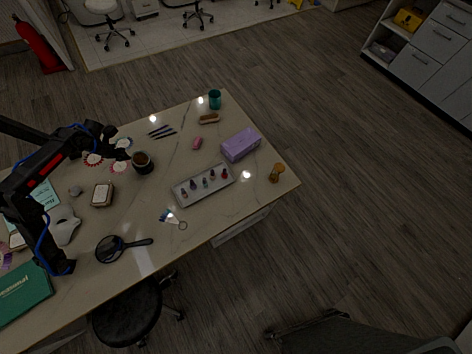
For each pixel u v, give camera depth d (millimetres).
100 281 799
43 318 736
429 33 2155
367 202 1871
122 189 978
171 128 1152
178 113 1217
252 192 1009
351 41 3082
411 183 1991
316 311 1457
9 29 2360
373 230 1753
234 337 1363
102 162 1039
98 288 788
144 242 863
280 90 2497
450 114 2299
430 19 2103
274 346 1353
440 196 1943
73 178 990
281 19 3261
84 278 800
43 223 634
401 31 2393
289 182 1046
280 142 2131
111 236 868
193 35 2924
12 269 801
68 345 1297
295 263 1596
